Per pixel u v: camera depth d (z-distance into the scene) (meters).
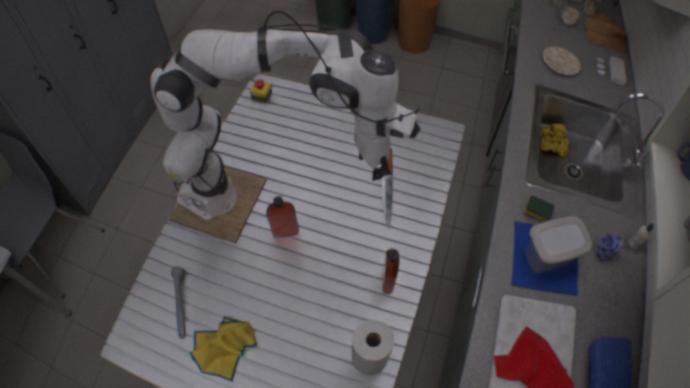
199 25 3.481
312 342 1.414
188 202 1.589
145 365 1.362
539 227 1.393
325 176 1.734
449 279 2.414
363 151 1.107
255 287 1.506
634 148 1.738
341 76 0.913
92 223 2.552
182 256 1.564
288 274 1.532
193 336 1.411
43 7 1.764
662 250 0.878
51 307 2.261
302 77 3.160
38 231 1.992
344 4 3.164
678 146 1.013
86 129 2.360
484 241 1.939
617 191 1.678
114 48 2.389
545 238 1.378
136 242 2.496
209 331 1.419
